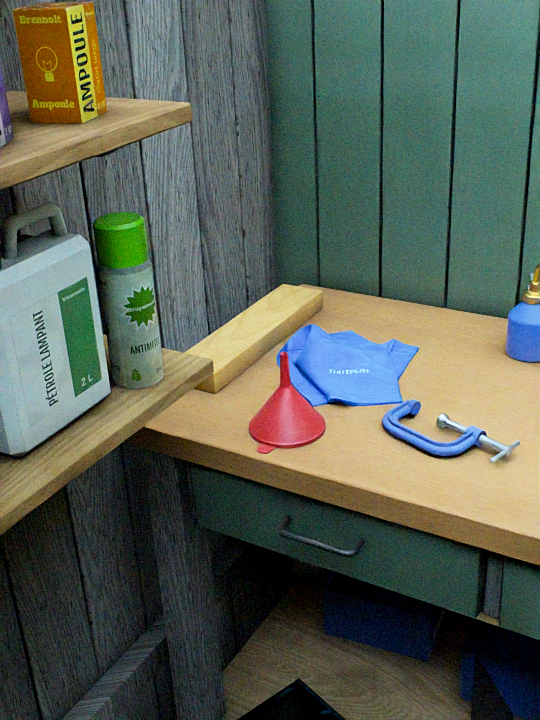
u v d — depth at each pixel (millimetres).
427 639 1804
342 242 1774
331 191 1739
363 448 1276
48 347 966
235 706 1754
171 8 1415
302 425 1292
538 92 1466
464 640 1882
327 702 1752
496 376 1450
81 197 1321
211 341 1530
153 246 1495
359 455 1260
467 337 1585
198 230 1599
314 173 1742
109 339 1091
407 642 1830
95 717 1531
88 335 1022
